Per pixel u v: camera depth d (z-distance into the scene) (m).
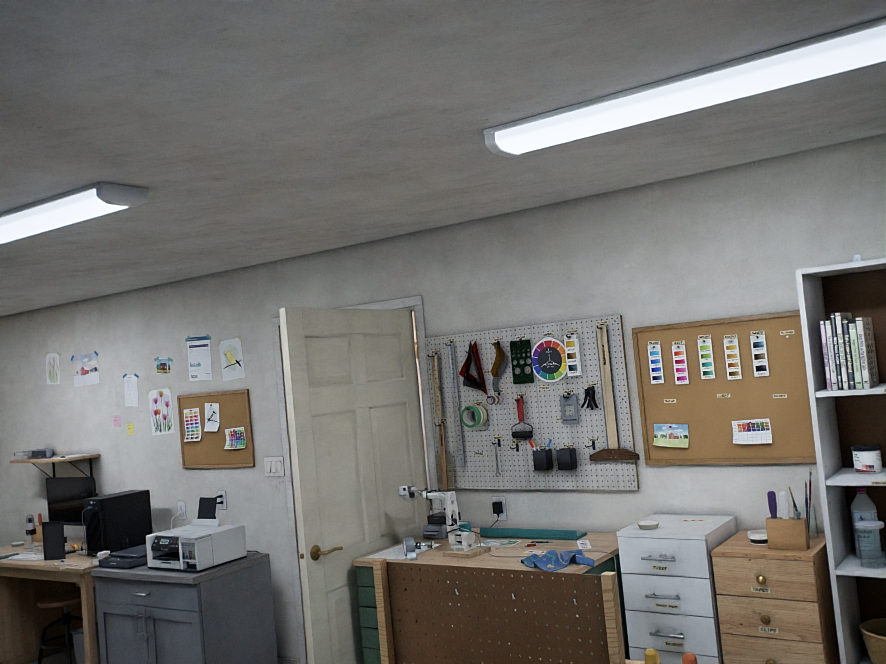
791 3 1.964
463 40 1.989
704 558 3.391
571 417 4.100
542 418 4.202
